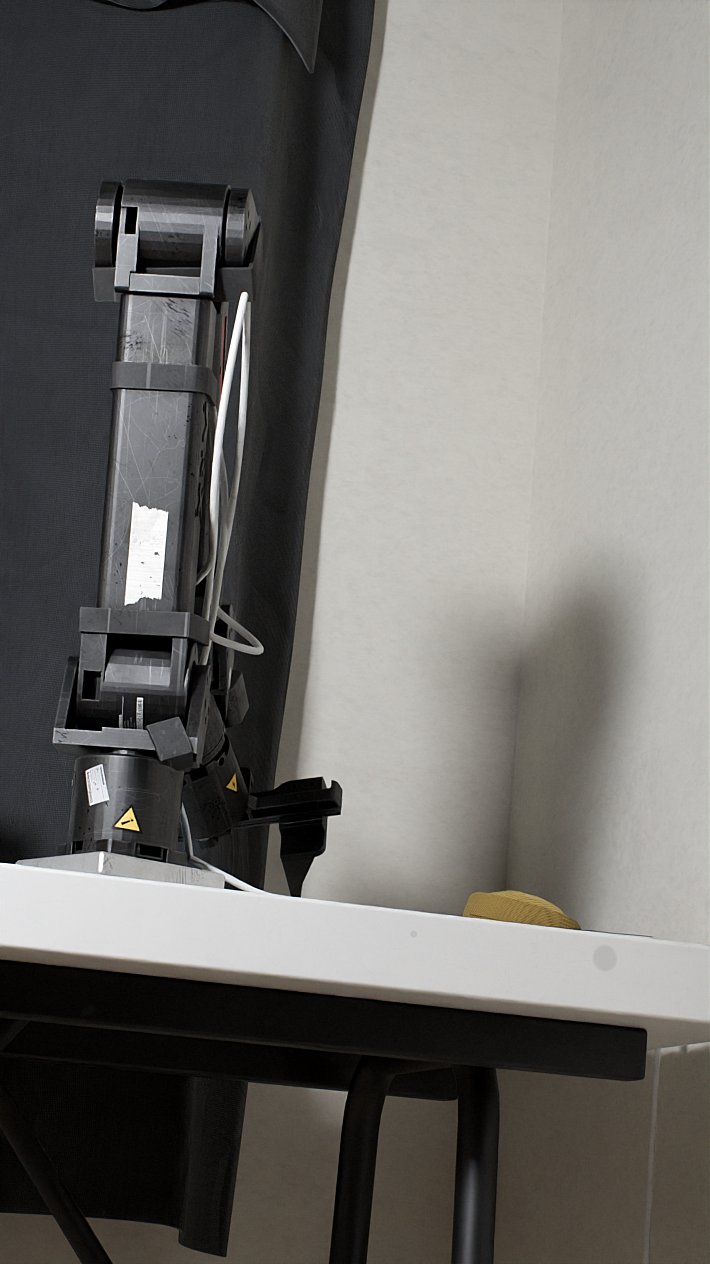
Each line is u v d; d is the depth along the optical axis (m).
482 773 2.352
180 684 1.660
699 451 2.087
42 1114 2.058
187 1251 2.211
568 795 2.238
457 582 2.375
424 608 2.362
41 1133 2.054
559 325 2.400
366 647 2.341
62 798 2.111
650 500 2.162
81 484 2.182
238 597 2.235
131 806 1.626
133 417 1.679
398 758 2.333
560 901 2.224
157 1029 1.641
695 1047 1.955
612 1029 1.722
